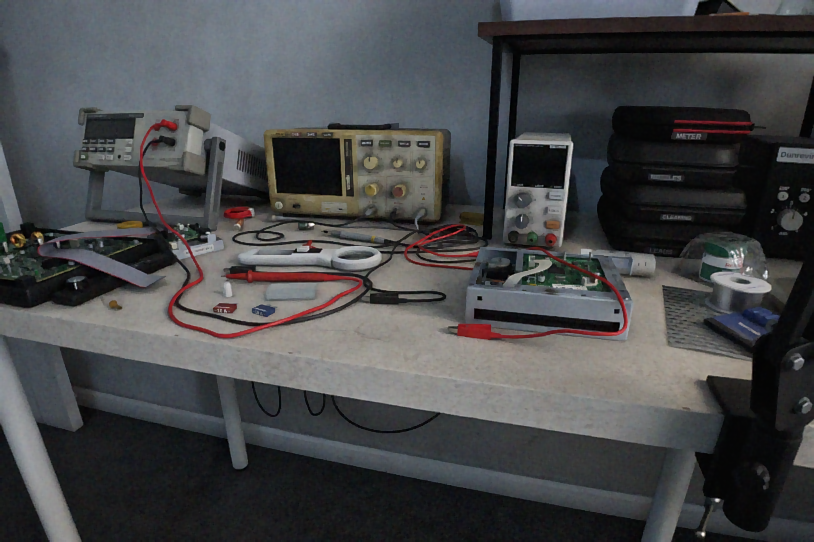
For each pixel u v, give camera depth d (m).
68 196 1.209
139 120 0.715
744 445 0.285
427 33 0.847
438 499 1.144
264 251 0.601
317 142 0.753
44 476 0.678
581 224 0.768
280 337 0.408
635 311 0.455
